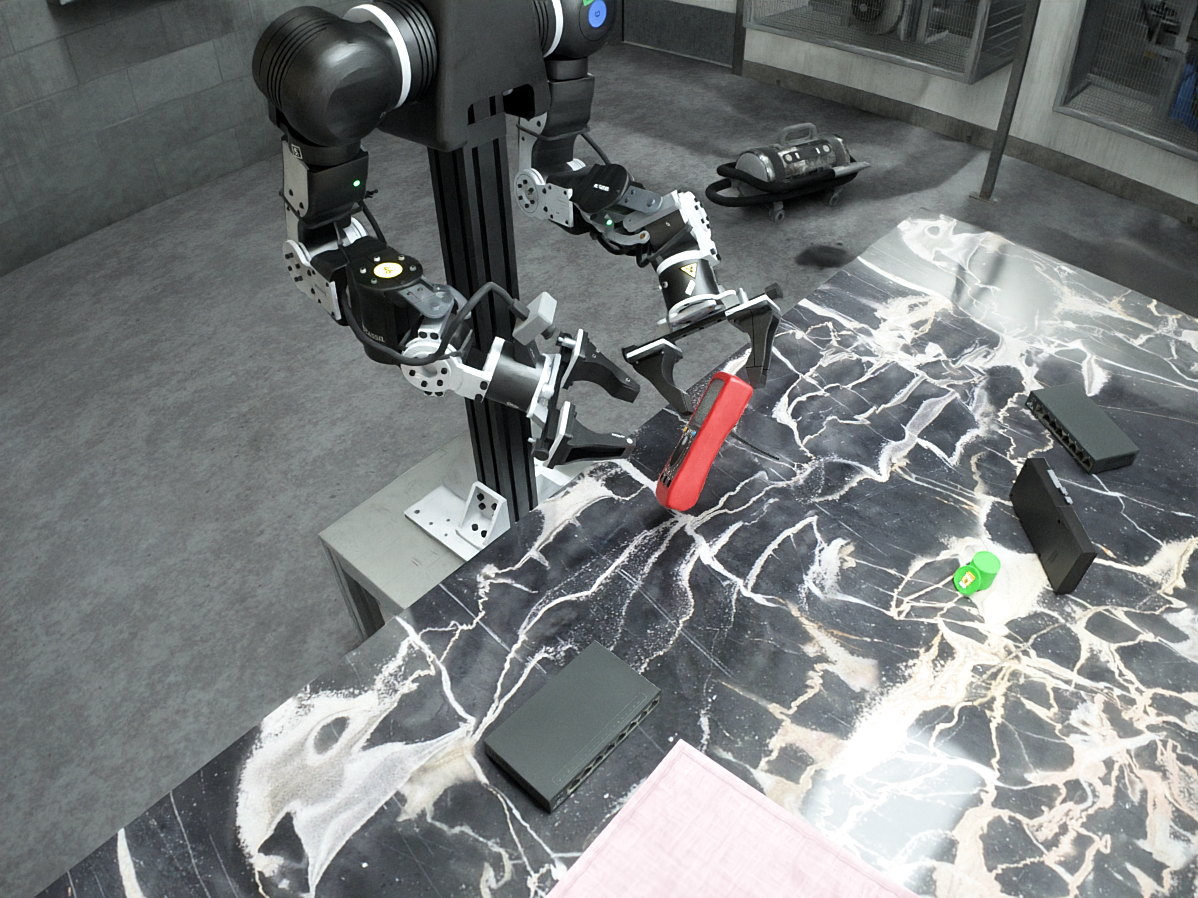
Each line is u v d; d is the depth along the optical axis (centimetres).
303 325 244.8
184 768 137.4
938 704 67.0
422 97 70.8
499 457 106.7
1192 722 63.5
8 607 163.6
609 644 72.7
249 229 297.0
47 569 172.2
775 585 77.3
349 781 62.8
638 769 63.6
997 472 88.3
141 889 55.0
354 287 73.6
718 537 82.0
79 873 55.5
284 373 226.5
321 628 161.4
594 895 55.9
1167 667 68.0
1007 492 85.9
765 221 291.6
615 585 77.7
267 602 166.3
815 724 66.2
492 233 85.9
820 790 61.7
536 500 118.5
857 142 353.2
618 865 57.7
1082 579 76.5
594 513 84.7
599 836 59.4
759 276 261.9
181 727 143.7
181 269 275.8
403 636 73.5
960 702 67.0
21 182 270.9
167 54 291.8
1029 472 80.3
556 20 75.6
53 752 138.0
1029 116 331.9
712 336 236.3
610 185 83.0
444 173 81.2
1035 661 69.7
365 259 73.8
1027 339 108.1
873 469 89.0
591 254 273.6
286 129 68.1
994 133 347.1
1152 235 293.3
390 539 117.4
